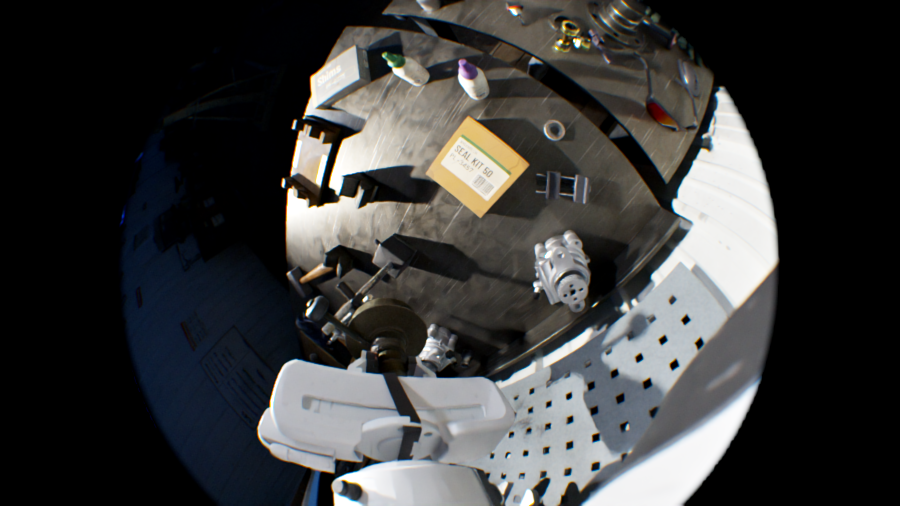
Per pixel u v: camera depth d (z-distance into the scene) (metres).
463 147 0.252
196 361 0.839
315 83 0.226
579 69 0.171
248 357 1.438
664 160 0.185
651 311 0.166
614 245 0.276
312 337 0.762
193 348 0.876
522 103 0.218
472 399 0.152
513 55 0.537
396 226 0.388
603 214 0.260
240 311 1.684
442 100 0.246
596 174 0.235
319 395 0.108
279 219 1.844
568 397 0.240
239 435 0.770
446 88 0.233
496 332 0.454
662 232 0.191
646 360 0.139
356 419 0.104
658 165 0.198
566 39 0.124
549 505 0.096
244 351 1.440
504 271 0.370
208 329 1.189
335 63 0.199
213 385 0.887
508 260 0.356
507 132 0.249
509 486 0.131
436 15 0.164
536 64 0.441
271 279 2.271
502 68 0.193
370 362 0.185
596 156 0.221
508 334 0.447
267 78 0.741
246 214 1.850
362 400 0.121
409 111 0.266
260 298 1.998
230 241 1.760
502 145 0.236
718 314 0.063
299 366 0.125
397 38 0.185
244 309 1.745
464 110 0.247
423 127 0.277
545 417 0.222
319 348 0.878
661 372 0.110
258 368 1.454
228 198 1.783
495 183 0.267
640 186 0.211
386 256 0.362
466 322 0.464
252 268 2.137
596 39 0.106
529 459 0.182
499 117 0.240
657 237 0.199
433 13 0.161
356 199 0.324
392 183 0.344
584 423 0.161
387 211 0.376
